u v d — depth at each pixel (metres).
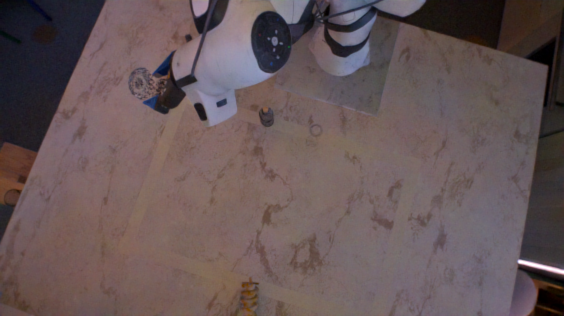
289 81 0.911
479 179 0.876
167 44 0.937
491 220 0.857
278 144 0.888
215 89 0.447
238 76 0.391
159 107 0.533
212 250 0.836
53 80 1.826
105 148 0.881
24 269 0.821
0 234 1.670
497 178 0.877
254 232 0.845
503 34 1.756
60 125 0.891
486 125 0.904
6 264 0.823
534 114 0.912
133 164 0.874
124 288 0.817
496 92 0.922
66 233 0.839
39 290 0.813
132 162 0.875
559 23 1.294
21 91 1.813
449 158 0.886
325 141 0.890
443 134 0.898
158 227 0.845
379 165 0.880
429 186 0.872
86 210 0.850
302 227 0.849
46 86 1.820
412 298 0.820
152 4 0.960
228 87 0.425
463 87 0.923
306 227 0.849
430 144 0.892
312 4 0.464
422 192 0.868
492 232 0.851
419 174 0.877
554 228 1.042
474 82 0.927
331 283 0.825
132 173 0.869
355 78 0.915
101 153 0.878
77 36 1.877
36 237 0.836
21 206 0.850
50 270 0.822
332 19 0.727
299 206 0.858
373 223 0.853
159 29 0.946
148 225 0.845
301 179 0.871
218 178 0.869
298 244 0.841
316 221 0.852
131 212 0.851
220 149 0.883
